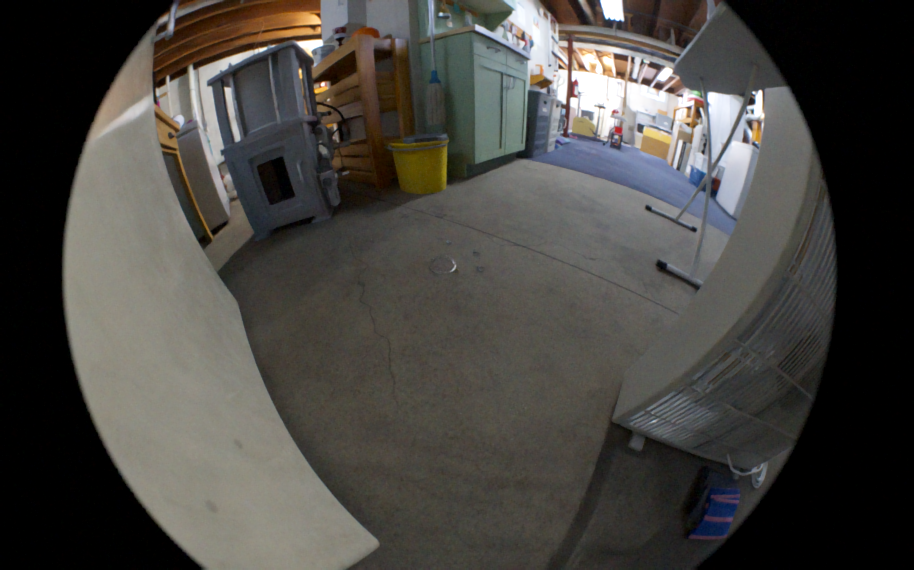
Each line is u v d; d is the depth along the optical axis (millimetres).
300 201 864
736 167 958
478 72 878
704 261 608
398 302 544
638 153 3554
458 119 1085
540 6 1403
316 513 122
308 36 1941
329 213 981
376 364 415
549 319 481
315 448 273
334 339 459
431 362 418
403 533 176
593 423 291
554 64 2201
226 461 83
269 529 54
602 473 217
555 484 224
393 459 275
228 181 2214
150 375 55
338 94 1063
